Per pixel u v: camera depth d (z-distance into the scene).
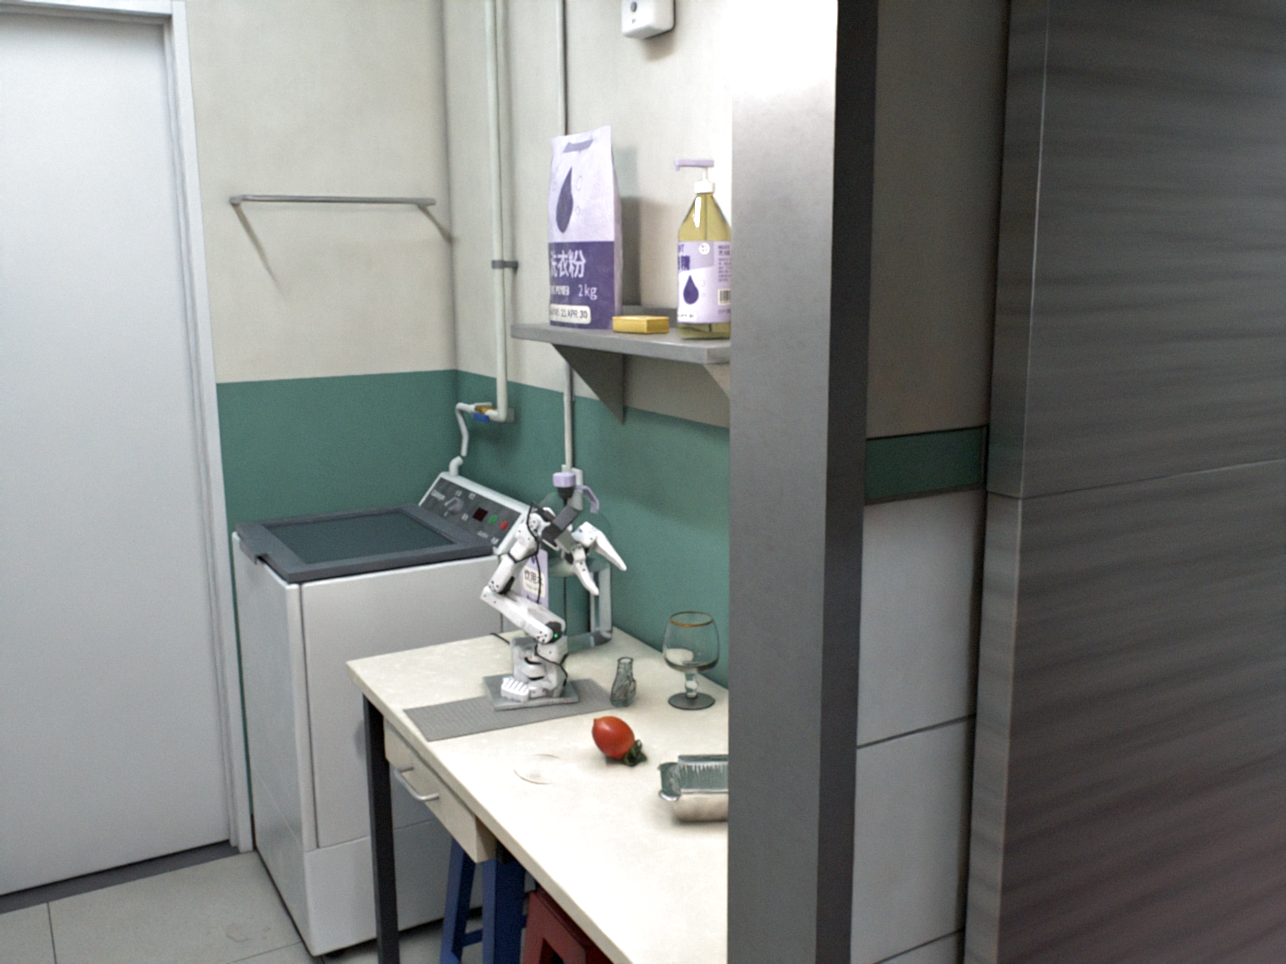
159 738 2.874
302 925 2.497
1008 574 0.910
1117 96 0.872
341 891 2.456
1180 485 0.987
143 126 2.635
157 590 2.814
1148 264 0.920
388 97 2.822
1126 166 0.889
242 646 2.784
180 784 2.918
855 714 0.907
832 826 0.915
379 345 2.911
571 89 2.307
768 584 0.932
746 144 0.896
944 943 1.010
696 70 1.919
